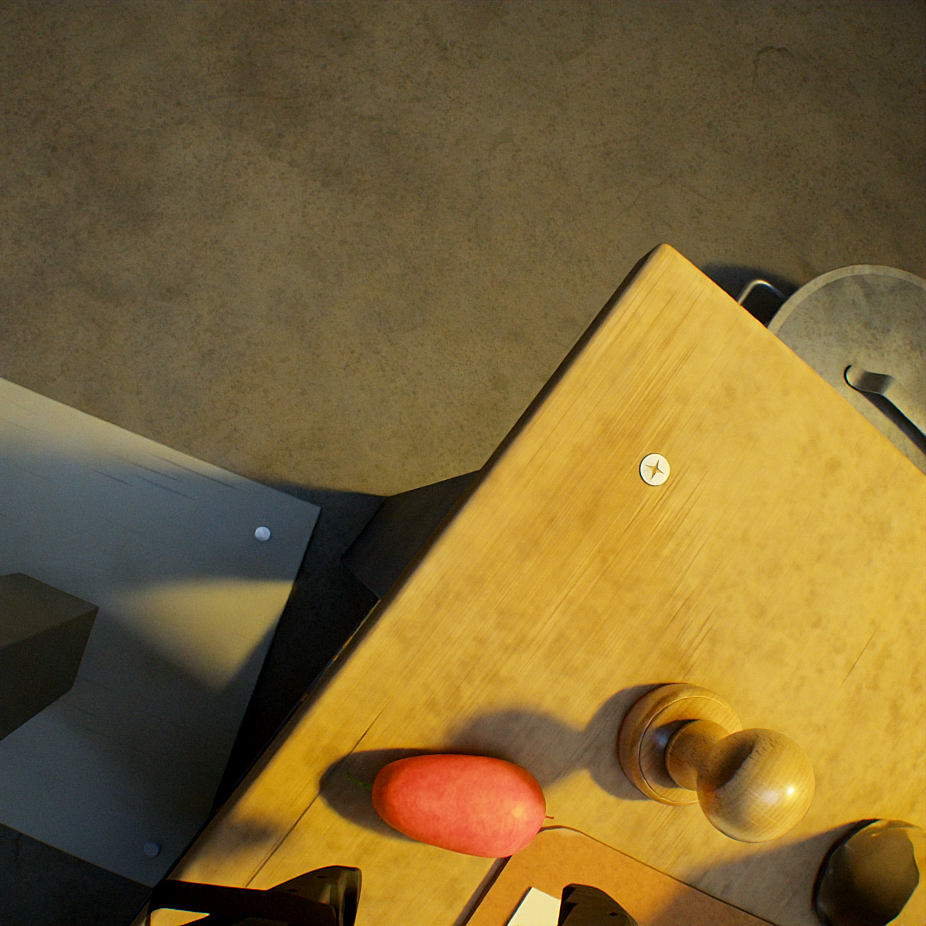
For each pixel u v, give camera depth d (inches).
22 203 42.39
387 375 44.38
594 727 9.50
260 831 8.96
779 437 9.98
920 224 49.16
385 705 9.22
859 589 10.02
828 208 48.29
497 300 45.34
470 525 9.45
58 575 41.18
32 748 40.42
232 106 44.13
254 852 8.94
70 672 39.27
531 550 9.52
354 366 44.19
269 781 9.01
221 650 42.04
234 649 42.13
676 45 47.67
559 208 46.08
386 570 23.88
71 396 42.24
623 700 9.56
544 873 9.21
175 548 42.05
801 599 9.91
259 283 43.81
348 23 45.21
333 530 43.59
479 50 46.07
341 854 9.06
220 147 43.93
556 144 46.28
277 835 8.98
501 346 45.22
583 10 47.04
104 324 42.66
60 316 42.38
